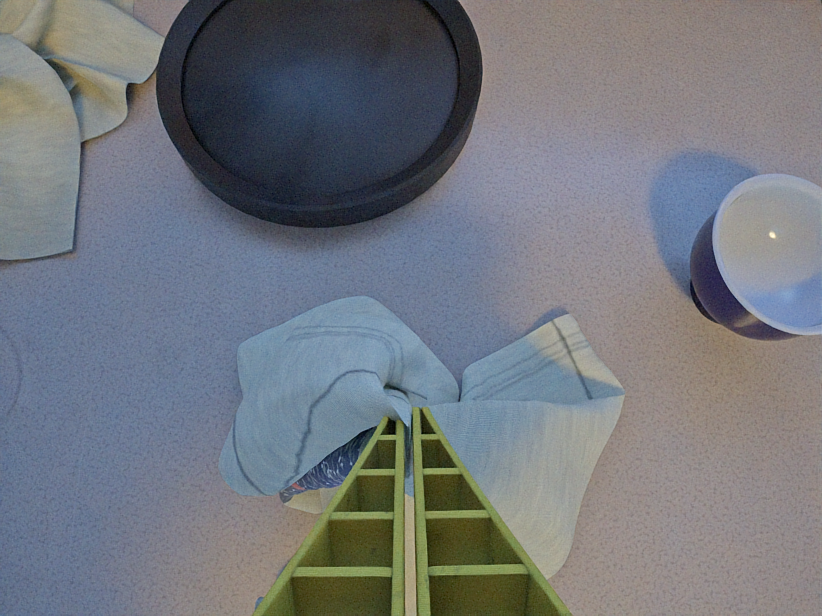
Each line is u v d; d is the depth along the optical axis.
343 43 0.311
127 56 0.314
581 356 0.273
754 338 0.251
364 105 0.300
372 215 0.294
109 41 0.313
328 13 0.316
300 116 0.297
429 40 0.313
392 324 0.185
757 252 0.274
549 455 0.202
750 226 0.273
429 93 0.303
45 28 0.306
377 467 0.130
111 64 0.313
